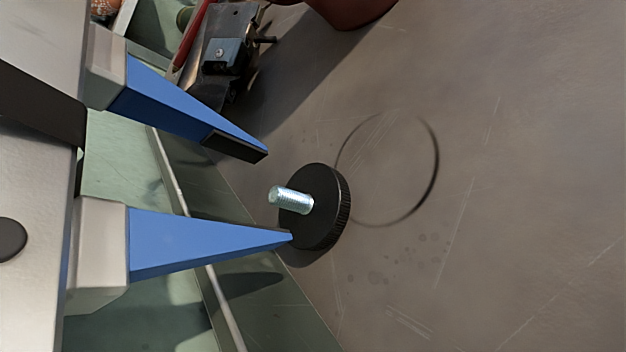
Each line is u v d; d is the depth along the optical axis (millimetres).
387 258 128
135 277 77
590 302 80
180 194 190
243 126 262
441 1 145
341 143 168
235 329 110
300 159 191
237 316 116
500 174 105
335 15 181
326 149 176
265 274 153
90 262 62
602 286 79
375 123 154
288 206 148
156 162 272
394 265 125
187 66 265
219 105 239
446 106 128
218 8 276
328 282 147
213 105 241
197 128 121
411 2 159
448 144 122
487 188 107
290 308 137
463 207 111
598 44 95
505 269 96
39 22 63
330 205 145
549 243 90
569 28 102
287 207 148
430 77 138
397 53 157
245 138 137
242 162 245
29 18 62
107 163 224
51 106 54
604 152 87
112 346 103
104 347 102
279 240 119
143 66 107
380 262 130
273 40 257
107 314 113
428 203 122
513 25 116
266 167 217
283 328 123
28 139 50
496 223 102
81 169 71
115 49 98
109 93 96
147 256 74
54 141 53
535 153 99
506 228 99
